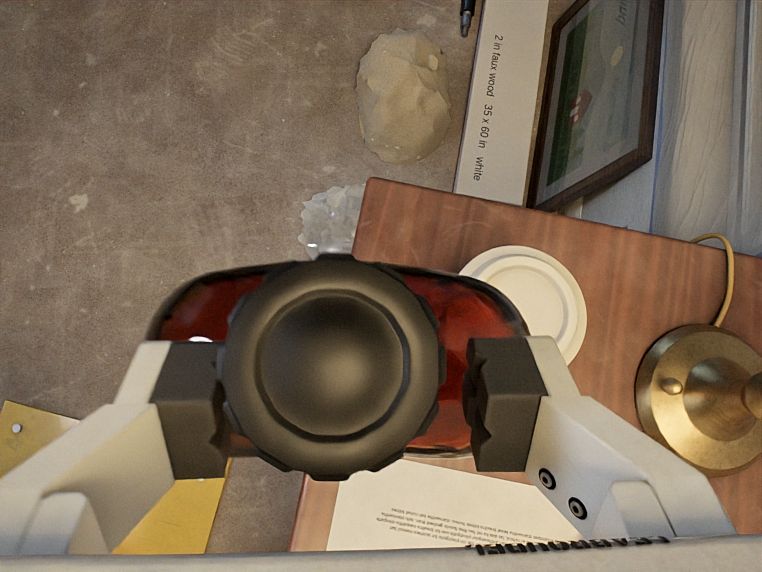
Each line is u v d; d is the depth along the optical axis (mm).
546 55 1582
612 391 537
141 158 1454
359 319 83
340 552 62
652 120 1077
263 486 1312
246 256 1418
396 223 558
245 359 81
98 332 1360
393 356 82
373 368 81
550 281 409
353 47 1553
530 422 96
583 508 91
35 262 1385
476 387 105
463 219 563
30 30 1509
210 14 1547
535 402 94
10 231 1397
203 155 1465
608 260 563
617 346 546
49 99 1472
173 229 1421
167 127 1474
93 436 84
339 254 85
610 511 76
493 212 566
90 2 1535
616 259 564
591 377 539
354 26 1566
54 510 73
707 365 516
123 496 89
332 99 1518
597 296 555
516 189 1418
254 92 1508
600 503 88
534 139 1528
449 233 559
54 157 1441
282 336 82
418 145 1439
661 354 531
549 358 100
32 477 77
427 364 82
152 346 102
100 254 1398
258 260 1418
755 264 572
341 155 1488
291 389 81
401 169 1490
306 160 1479
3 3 1520
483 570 60
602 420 88
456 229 561
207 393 93
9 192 1416
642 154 1061
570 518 95
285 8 1564
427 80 1378
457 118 1528
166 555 62
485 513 508
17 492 75
